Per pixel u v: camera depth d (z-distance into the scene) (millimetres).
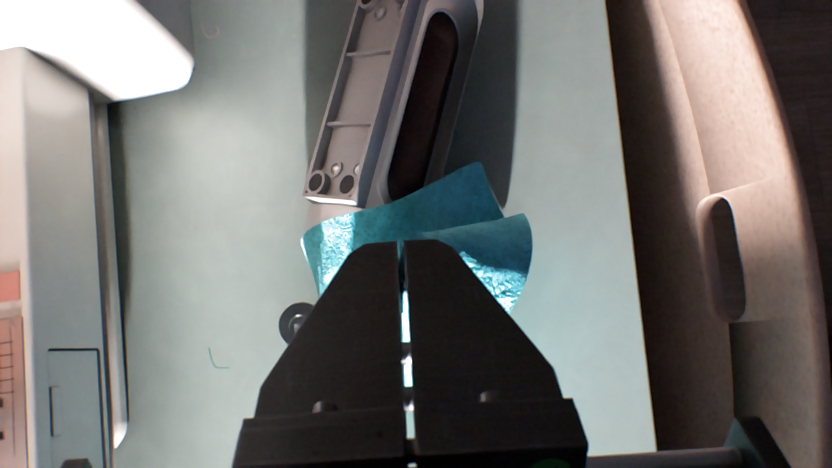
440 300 169
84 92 320
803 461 297
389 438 125
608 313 311
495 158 331
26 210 263
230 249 341
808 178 1020
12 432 246
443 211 304
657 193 394
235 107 356
